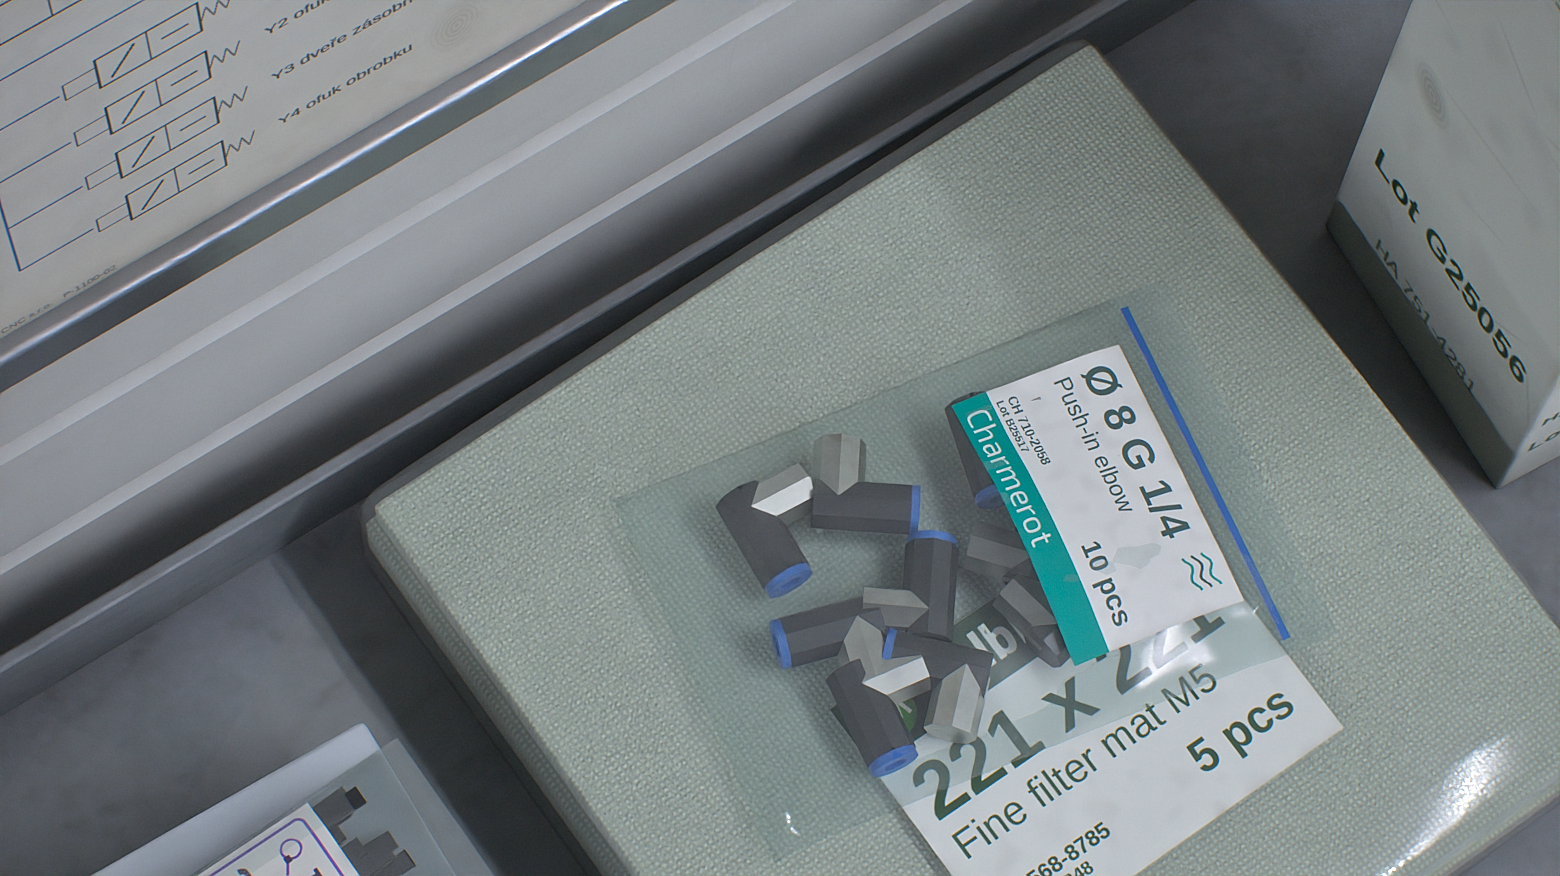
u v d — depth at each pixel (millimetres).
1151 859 1062
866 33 1126
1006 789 1067
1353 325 1168
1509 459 1134
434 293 1100
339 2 919
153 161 930
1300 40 1196
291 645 1124
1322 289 1171
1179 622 1070
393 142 982
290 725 1117
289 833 1023
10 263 930
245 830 1039
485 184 1060
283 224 984
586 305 1171
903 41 1147
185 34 890
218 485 1122
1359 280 1172
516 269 1119
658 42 1050
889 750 1055
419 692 1121
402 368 1130
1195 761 1071
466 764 1115
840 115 1165
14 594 1102
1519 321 1085
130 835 1105
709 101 1101
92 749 1112
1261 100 1190
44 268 942
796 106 1140
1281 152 1184
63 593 1121
